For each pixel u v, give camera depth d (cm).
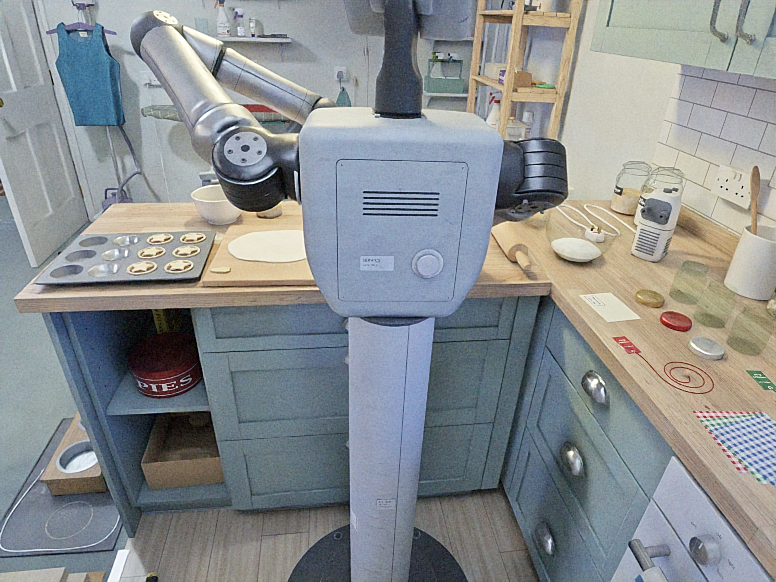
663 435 79.1
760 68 89.7
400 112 69.1
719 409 80.2
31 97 296.1
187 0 308.3
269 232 132.2
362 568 111.8
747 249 112.3
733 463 69.9
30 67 297.0
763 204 126.5
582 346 108.6
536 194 73.6
